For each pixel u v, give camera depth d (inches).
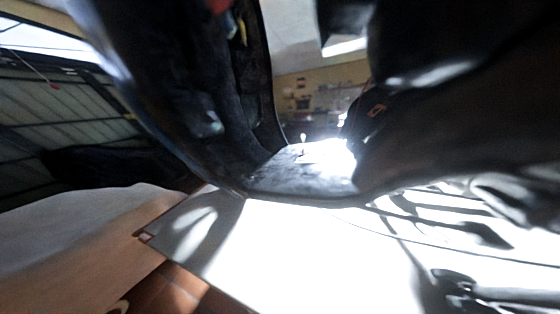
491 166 4.50
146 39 7.49
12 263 18.04
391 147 5.30
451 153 4.54
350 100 155.97
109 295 23.59
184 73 9.88
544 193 5.64
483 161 4.44
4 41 36.19
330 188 9.23
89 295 21.62
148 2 6.97
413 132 4.58
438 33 4.67
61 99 45.23
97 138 53.07
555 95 2.93
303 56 106.17
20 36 37.96
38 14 39.62
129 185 45.86
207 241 17.77
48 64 42.00
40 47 40.30
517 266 12.40
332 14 6.63
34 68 40.02
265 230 18.51
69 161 39.61
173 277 32.07
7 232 21.49
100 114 53.23
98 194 29.95
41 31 40.59
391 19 5.41
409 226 17.08
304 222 19.15
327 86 155.17
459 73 3.48
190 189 68.62
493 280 11.67
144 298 28.80
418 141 4.71
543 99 3.03
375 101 14.29
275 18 56.38
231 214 21.94
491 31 4.04
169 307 27.07
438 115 3.99
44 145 43.24
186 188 69.92
